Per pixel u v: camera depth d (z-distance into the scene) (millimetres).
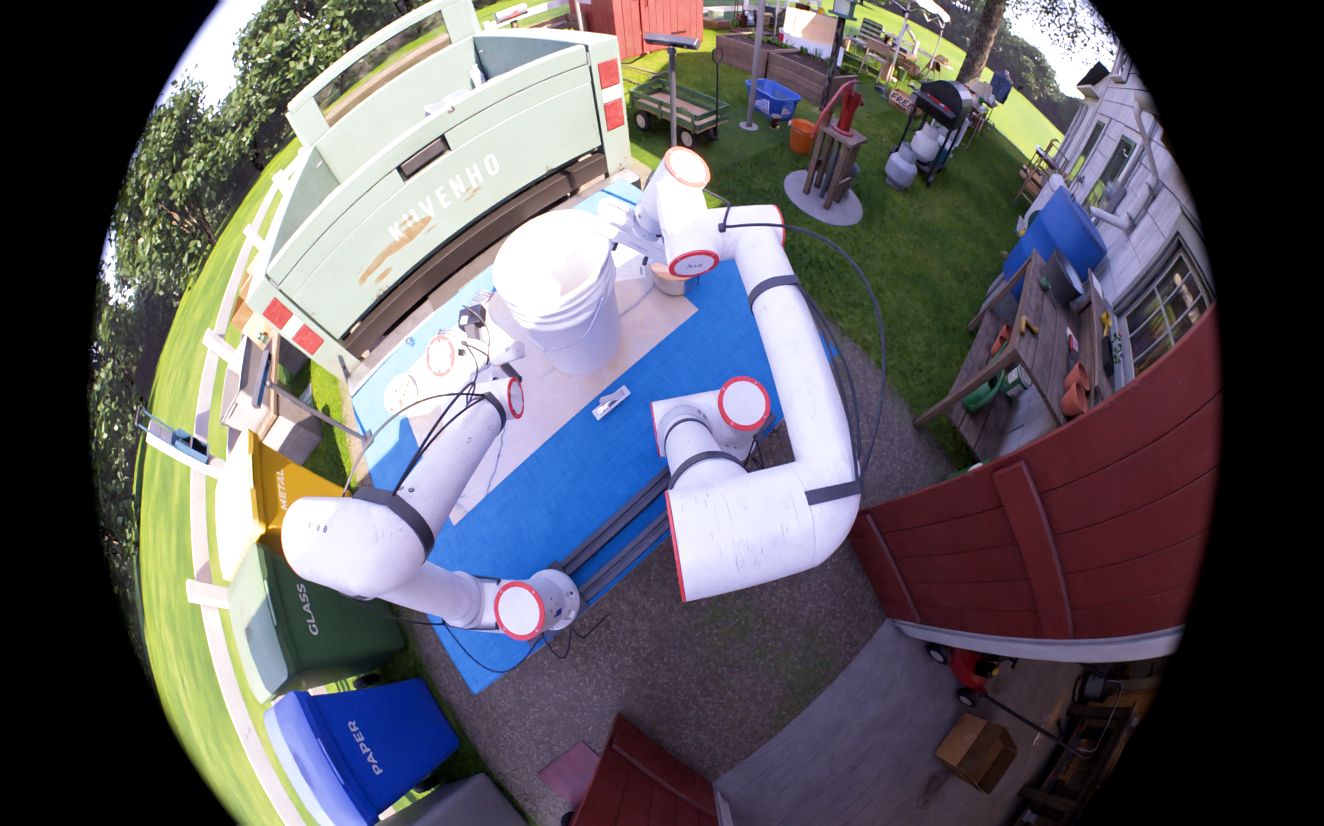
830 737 1096
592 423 999
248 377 1159
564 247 929
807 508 309
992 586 609
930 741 947
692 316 1114
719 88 3205
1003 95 2840
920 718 1031
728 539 305
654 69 3544
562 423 1003
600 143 1403
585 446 976
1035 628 420
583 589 797
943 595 850
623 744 969
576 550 834
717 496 332
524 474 953
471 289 1229
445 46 1632
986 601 635
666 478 892
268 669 448
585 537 884
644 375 1046
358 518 275
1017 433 1278
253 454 846
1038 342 862
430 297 1357
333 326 1051
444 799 724
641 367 1056
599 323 878
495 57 1623
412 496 338
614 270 845
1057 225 935
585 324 837
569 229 873
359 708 723
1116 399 201
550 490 934
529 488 938
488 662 754
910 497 933
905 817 729
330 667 746
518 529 896
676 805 771
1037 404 1184
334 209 766
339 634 897
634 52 3804
